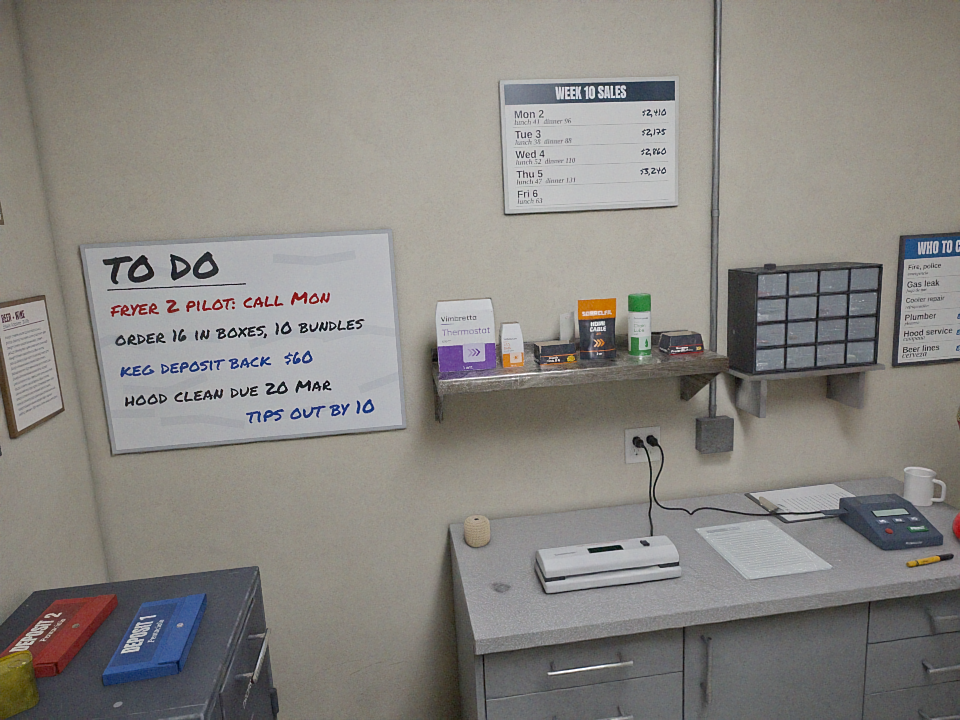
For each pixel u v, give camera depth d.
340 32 1.790
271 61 1.778
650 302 1.879
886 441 2.255
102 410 1.872
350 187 1.863
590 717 1.605
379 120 1.843
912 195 2.111
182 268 1.823
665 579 1.685
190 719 1.099
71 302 1.811
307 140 1.825
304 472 1.986
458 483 2.062
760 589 1.619
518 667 1.553
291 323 1.891
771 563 1.729
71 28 1.698
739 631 1.623
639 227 2.002
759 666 1.649
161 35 1.730
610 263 2.009
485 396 2.026
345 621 2.089
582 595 1.632
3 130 1.580
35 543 1.583
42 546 1.612
